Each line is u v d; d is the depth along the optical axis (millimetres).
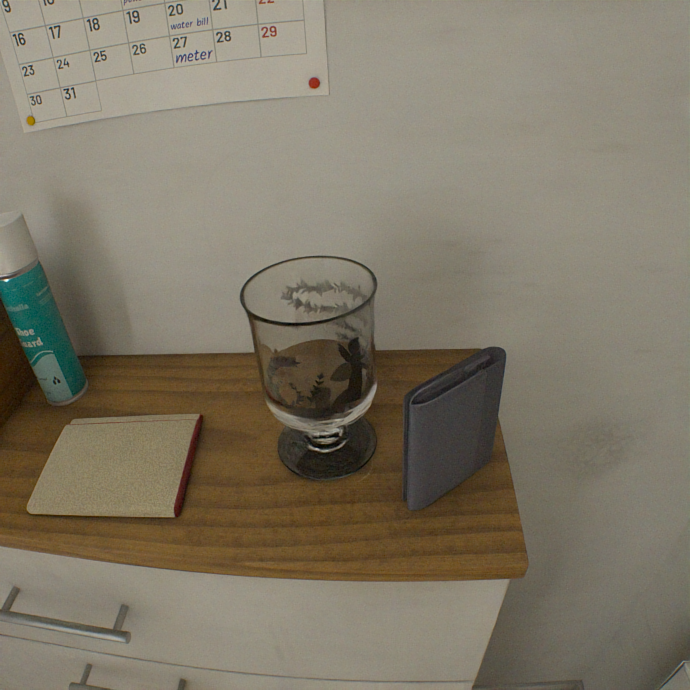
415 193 451
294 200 464
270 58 390
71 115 423
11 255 415
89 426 464
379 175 444
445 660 445
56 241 503
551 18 352
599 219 446
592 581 799
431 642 421
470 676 469
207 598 402
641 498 666
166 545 366
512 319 517
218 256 502
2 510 396
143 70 398
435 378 341
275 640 440
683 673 488
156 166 452
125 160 449
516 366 550
